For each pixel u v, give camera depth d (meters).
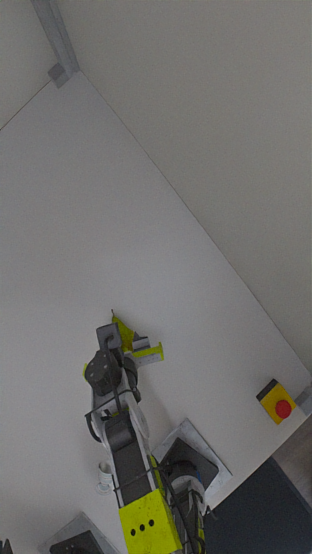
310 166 0.254
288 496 1.606
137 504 0.378
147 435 0.459
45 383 0.738
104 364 0.495
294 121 0.235
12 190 0.742
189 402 0.737
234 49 0.237
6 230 0.741
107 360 0.471
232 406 0.737
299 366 0.738
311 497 1.610
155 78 0.409
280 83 0.219
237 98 0.282
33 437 0.737
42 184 0.742
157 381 0.738
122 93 0.584
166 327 0.739
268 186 0.343
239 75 0.255
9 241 0.741
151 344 0.739
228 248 0.664
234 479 0.739
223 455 0.736
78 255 0.741
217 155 0.407
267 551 1.602
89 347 0.739
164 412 0.737
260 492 1.605
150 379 0.738
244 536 1.603
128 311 0.739
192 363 0.738
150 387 0.738
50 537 0.734
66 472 0.736
